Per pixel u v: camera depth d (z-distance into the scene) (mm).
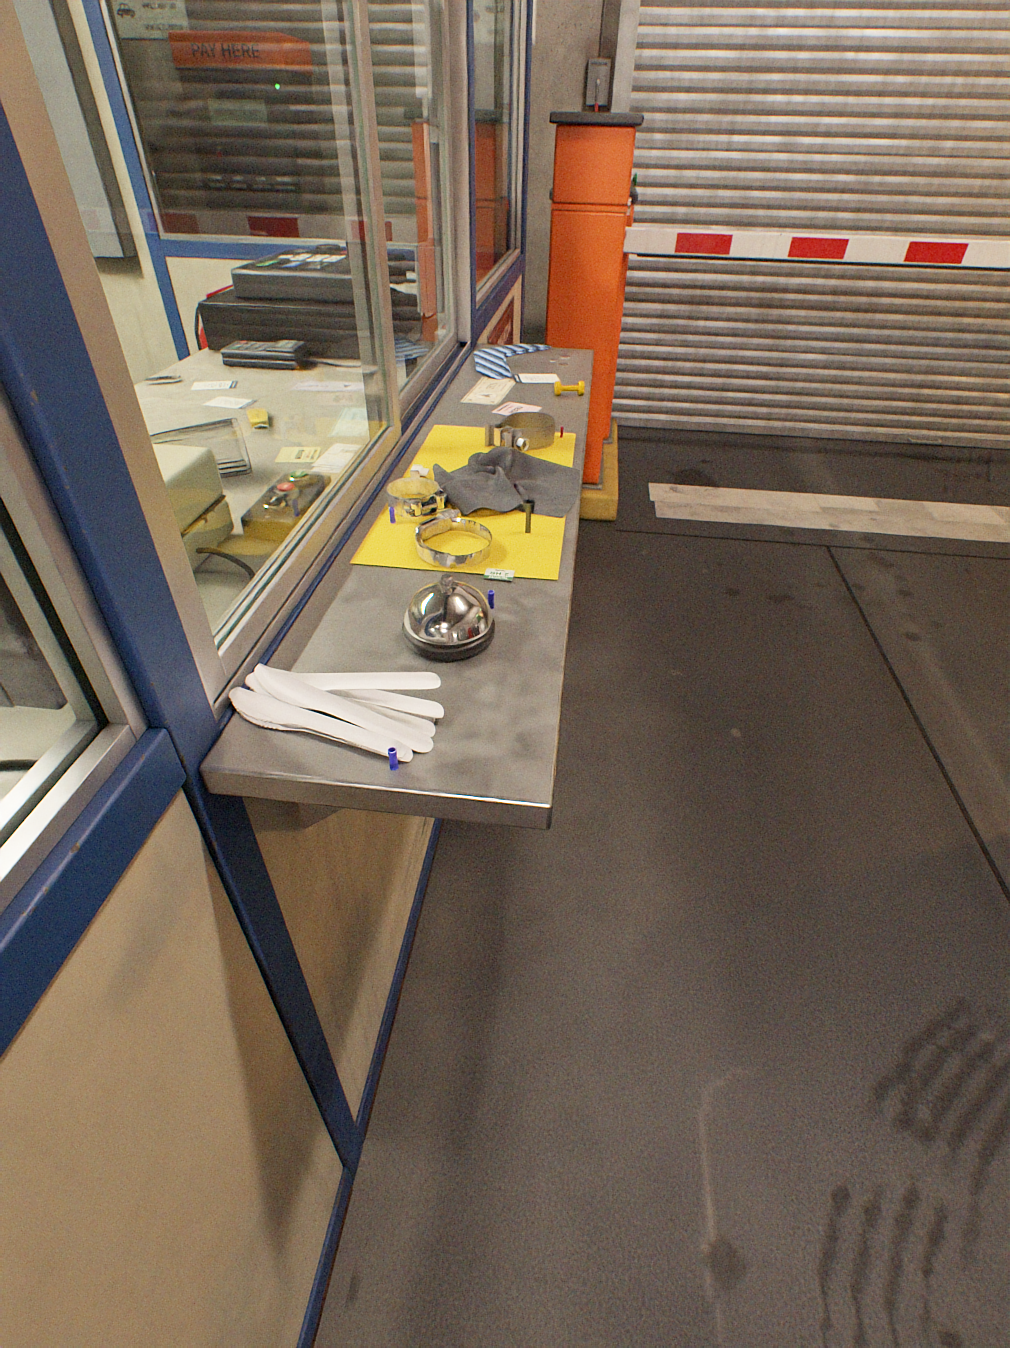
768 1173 1092
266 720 517
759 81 2934
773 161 3088
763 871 1542
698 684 2064
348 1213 1040
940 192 3086
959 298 3320
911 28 2788
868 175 3082
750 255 2719
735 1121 1148
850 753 1845
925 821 1665
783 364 3586
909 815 1679
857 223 3192
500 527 788
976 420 3647
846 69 2879
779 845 1599
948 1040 1259
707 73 2943
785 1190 1074
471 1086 1182
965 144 2983
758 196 3174
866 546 2791
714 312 3482
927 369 3517
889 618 2372
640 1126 1140
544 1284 981
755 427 3792
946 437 3703
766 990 1326
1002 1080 1206
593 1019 1276
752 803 1699
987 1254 1017
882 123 2972
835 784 1755
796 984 1337
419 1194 1061
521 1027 1262
